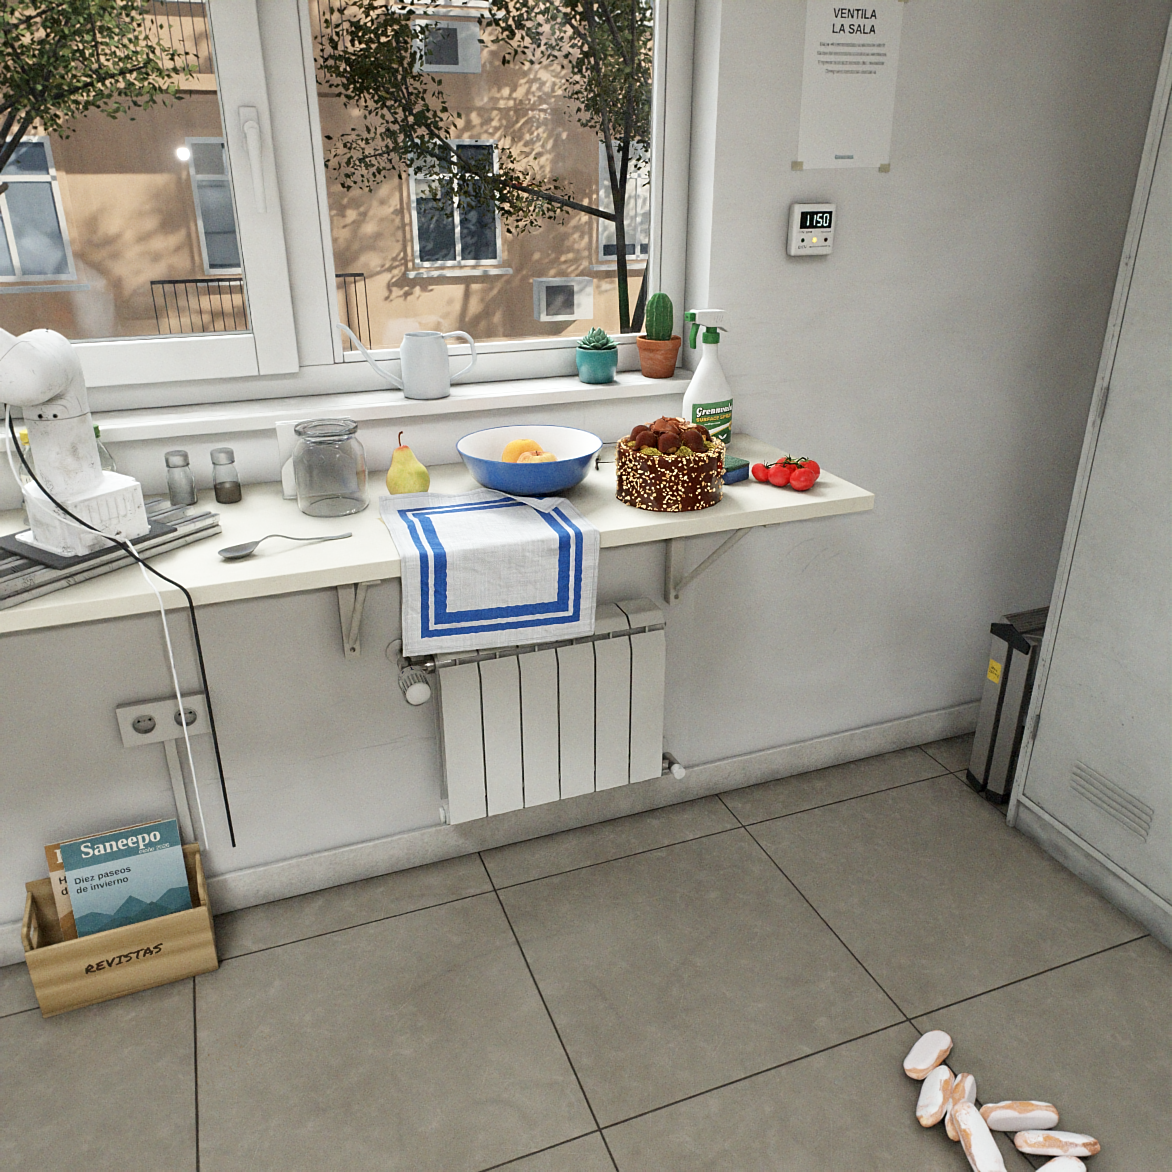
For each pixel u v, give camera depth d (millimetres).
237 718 1877
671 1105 1602
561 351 1946
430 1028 1743
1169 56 1645
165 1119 1577
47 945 1855
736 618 2228
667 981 1843
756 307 1956
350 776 2014
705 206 1868
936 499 2314
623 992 1819
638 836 2241
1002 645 2245
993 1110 1541
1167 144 1671
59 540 1304
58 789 1801
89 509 1302
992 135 2006
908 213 2002
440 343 1756
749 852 2189
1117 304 1806
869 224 1979
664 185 1898
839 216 1948
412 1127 1564
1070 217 2154
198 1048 1704
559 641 1964
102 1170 1498
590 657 1972
